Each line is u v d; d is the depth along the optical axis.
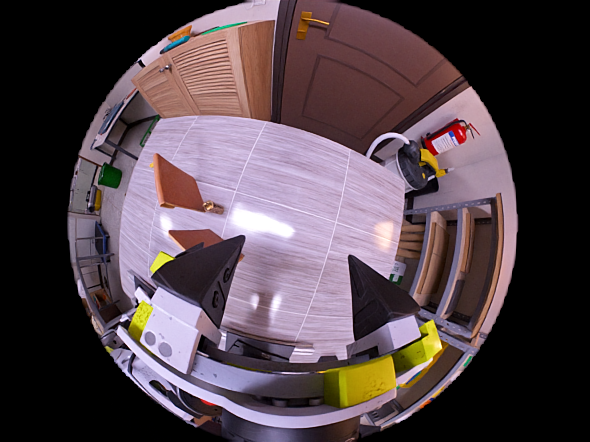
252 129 0.353
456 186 0.570
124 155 0.802
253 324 0.333
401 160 0.572
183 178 0.255
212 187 0.335
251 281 0.339
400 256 1.060
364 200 0.385
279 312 0.343
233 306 0.329
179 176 0.237
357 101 0.611
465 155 0.359
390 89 0.395
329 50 0.295
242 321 0.329
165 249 0.308
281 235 0.353
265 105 0.752
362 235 0.380
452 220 0.591
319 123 0.960
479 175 0.280
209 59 0.209
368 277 0.070
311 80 0.553
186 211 0.323
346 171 0.382
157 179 0.156
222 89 0.424
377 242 0.386
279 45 0.296
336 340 0.360
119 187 0.802
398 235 0.399
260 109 0.715
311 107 0.805
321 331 0.355
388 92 0.426
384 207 0.394
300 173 0.365
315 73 0.489
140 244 0.290
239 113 0.621
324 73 0.475
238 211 0.342
